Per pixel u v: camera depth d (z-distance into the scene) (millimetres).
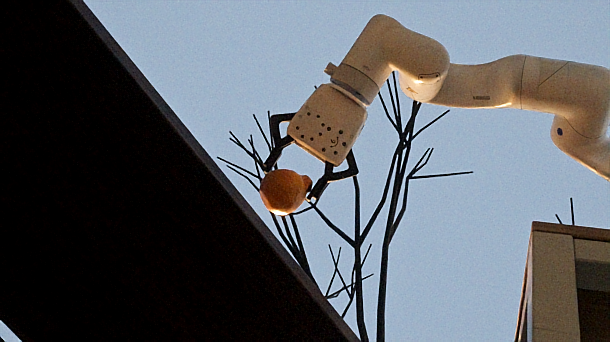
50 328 1065
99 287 1015
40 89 894
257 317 990
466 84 1426
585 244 729
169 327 1025
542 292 672
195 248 958
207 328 1014
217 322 1006
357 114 1346
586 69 1331
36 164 944
